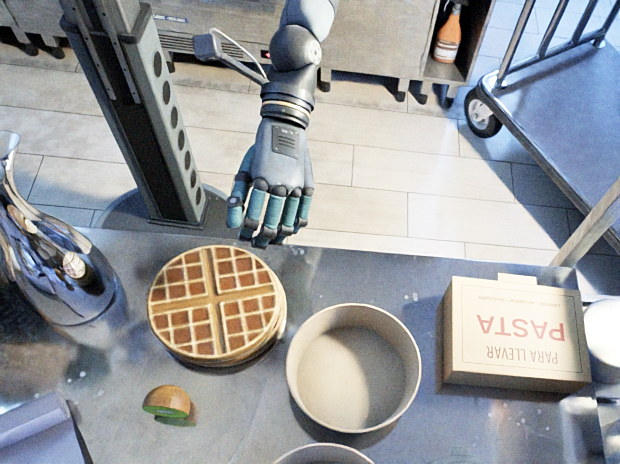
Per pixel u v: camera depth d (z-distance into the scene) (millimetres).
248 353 723
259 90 2102
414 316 809
